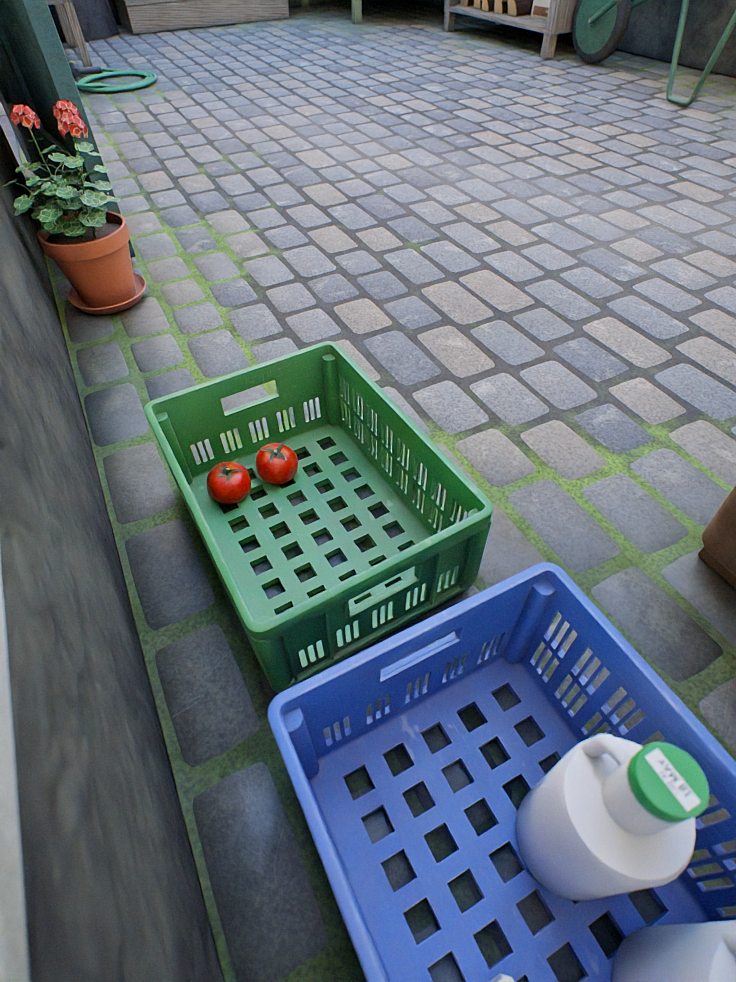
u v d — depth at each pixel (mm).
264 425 949
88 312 1197
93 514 709
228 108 2320
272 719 418
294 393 840
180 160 1879
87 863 306
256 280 1303
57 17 3290
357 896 492
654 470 857
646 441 906
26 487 471
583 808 382
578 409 965
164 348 1110
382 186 1690
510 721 592
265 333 1144
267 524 782
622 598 707
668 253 1354
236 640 682
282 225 1512
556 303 1198
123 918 323
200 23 3622
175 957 380
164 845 454
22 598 365
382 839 522
